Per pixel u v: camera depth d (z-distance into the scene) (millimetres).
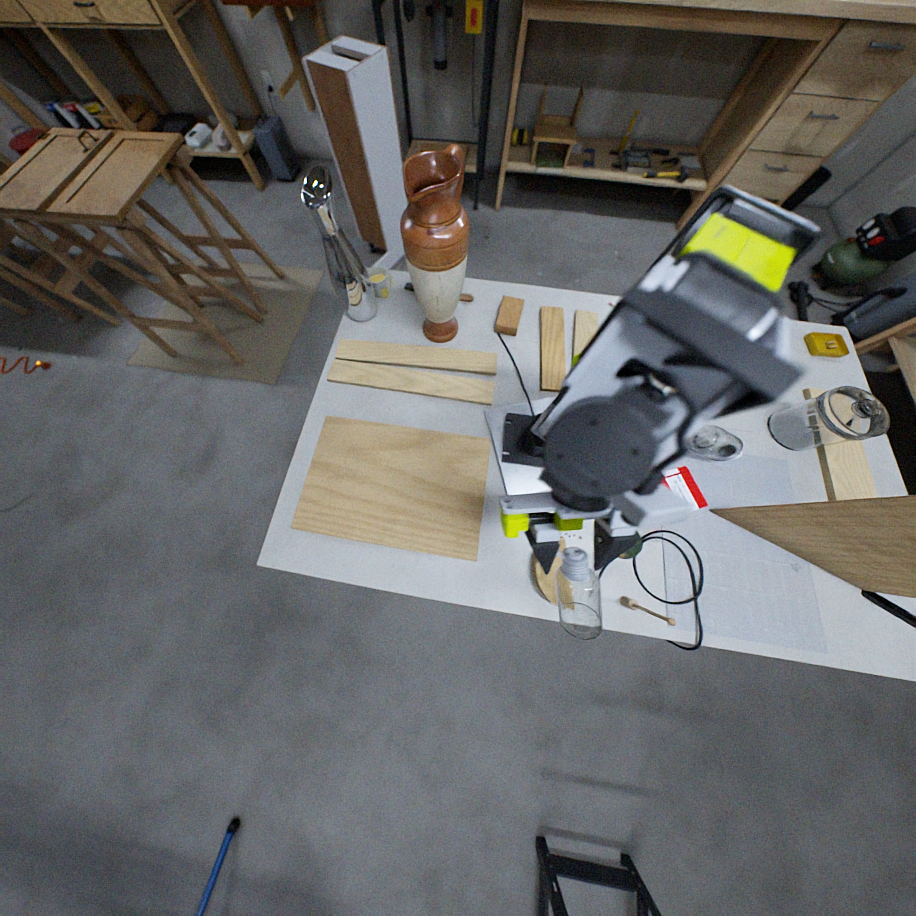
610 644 1121
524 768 1001
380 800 977
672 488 496
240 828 955
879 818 939
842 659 427
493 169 2084
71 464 1392
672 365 124
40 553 1255
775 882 895
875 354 1546
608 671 1092
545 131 1601
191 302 1223
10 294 1774
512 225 1900
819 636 435
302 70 1714
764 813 950
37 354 1615
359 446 536
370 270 643
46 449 1420
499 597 463
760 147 1416
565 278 1740
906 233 1368
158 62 1778
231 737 1038
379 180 1356
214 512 1307
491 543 490
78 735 1041
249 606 1180
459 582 471
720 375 120
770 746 1008
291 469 536
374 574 476
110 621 1165
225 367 1560
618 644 1121
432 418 566
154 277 1796
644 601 458
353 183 1406
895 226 1409
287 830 953
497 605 459
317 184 424
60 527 1292
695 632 442
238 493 1334
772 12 1038
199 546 1259
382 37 1279
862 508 314
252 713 1061
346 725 1048
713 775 985
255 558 1241
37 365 1552
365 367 592
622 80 1570
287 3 1291
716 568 469
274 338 1619
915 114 1492
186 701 1074
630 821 950
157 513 1308
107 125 1846
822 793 963
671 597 456
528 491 509
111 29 1638
